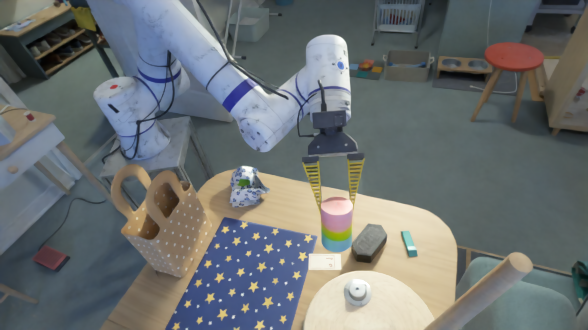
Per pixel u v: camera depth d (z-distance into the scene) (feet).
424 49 9.776
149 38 3.496
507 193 6.015
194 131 5.128
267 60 10.373
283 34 11.508
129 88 3.886
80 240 6.359
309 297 2.687
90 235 6.415
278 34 11.552
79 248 6.233
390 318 2.435
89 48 12.520
